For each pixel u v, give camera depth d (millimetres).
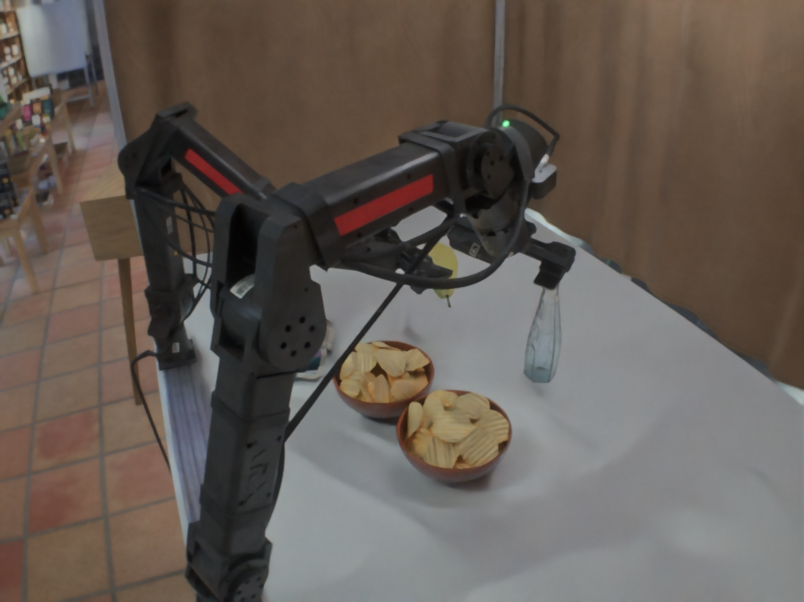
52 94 4772
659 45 988
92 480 1829
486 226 617
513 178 591
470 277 498
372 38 1314
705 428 833
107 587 1468
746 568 611
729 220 961
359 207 449
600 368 974
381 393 847
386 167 473
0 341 2559
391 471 793
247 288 433
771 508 685
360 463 806
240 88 1252
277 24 1205
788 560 609
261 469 472
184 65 1157
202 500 489
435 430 772
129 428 2063
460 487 765
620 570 635
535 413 885
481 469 724
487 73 1488
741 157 898
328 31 1270
